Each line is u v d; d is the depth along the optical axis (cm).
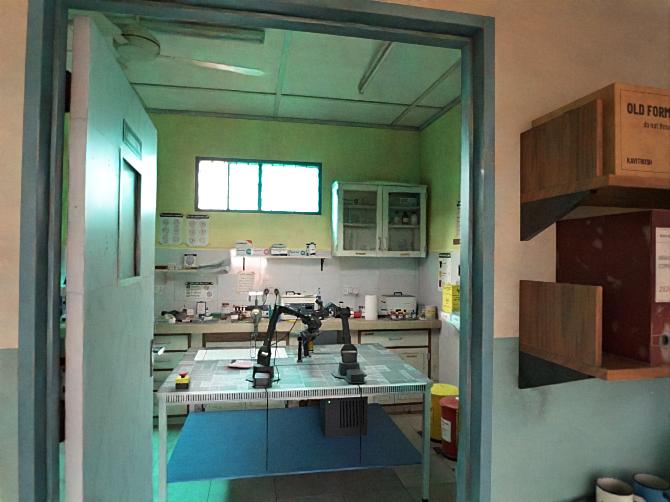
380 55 284.5
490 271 108.5
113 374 131.3
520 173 110.3
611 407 115.6
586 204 110.9
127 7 99.2
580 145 89.7
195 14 102.3
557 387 112.4
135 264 168.9
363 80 327.2
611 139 85.0
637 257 88.1
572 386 113.3
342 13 103.6
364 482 274.9
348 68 316.1
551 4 113.1
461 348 118.7
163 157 409.7
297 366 284.2
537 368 102.6
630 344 89.4
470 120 113.7
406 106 391.0
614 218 94.0
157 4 99.0
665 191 88.0
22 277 88.4
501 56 110.1
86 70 103.8
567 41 113.9
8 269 88.3
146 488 185.7
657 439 118.5
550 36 112.9
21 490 88.0
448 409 307.1
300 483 272.8
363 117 427.5
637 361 87.6
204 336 363.7
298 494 259.9
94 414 112.4
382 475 284.1
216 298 417.0
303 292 415.5
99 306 116.4
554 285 97.2
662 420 118.9
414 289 455.4
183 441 279.3
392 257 451.0
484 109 108.6
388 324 389.2
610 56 116.5
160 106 400.6
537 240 111.6
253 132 426.0
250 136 425.3
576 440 113.5
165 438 226.1
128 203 156.1
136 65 313.1
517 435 110.1
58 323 100.0
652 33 119.3
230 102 389.2
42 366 92.2
